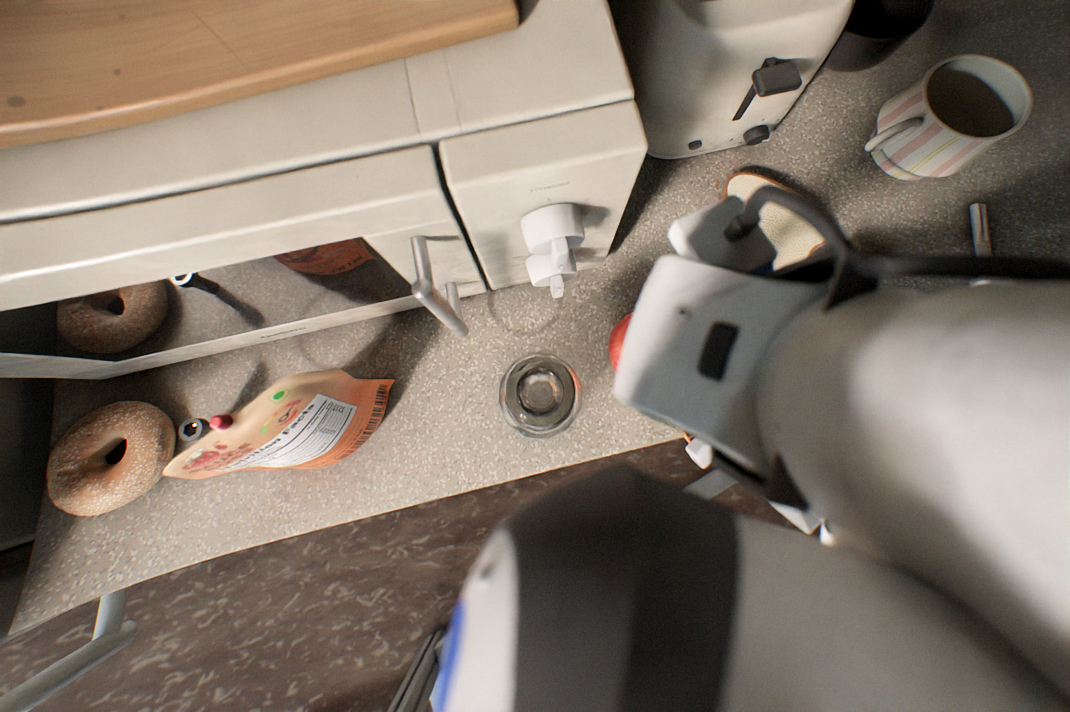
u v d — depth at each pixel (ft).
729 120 1.765
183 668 4.185
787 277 0.837
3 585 1.699
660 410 0.737
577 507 0.450
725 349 0.731
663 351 0.747
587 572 0.390
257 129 1.031
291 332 1.716
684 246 0.904
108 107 0.983
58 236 0.982
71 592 1.637
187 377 1.781
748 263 0.882
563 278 1.543
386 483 1.701
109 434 1.670
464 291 1.731
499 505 4.450
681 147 1.878
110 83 0.994
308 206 0.999
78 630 4.263
